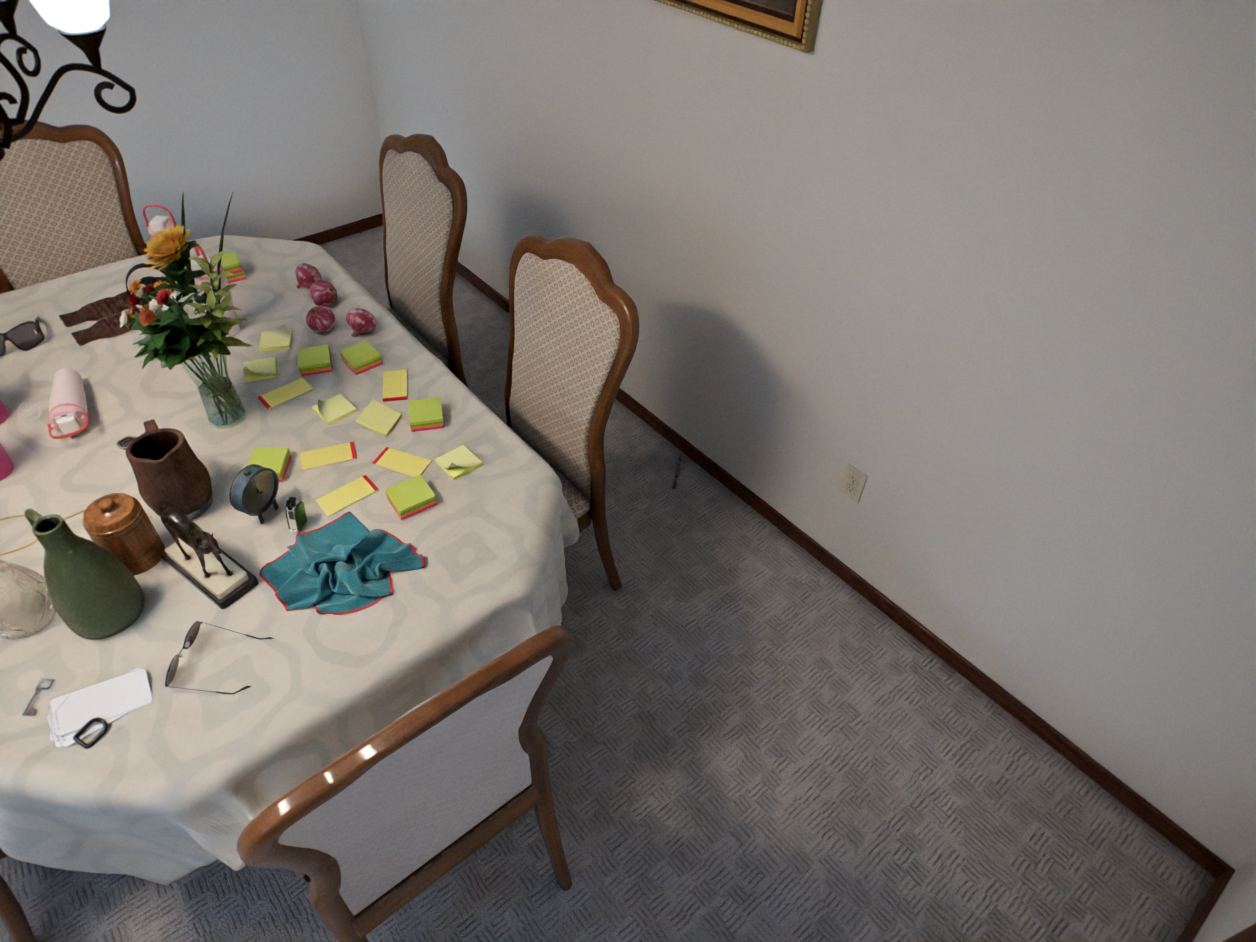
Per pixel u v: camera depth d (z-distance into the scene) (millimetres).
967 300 1792
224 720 1327
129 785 1238
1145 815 2001
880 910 1849
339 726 1382
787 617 2440
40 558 1565
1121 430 1643
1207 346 1452
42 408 1890
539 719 2175
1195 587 1661
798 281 2166
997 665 2195
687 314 2610
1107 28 1364
